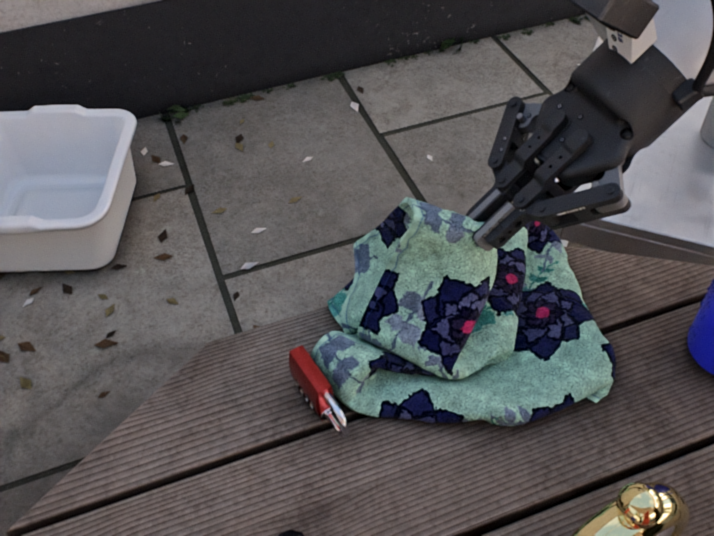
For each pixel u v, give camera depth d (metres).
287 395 0.610
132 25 1.658
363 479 0.557
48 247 1.409
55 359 1.336
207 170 1.681
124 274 1.472
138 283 1.455
